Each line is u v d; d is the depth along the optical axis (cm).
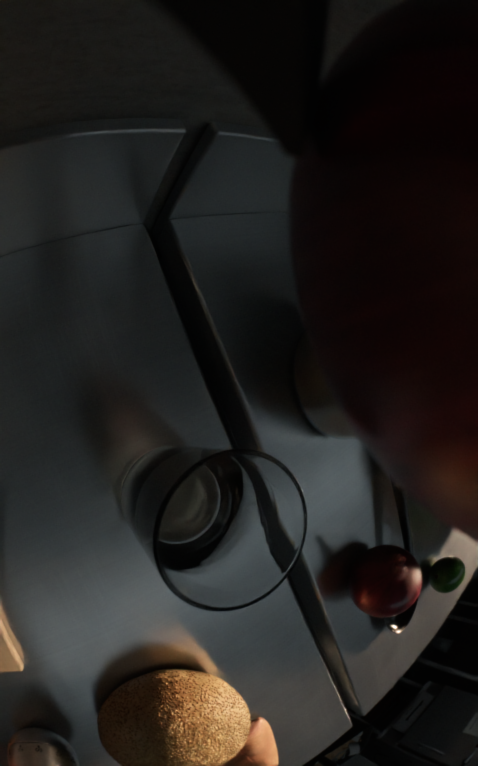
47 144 11.2
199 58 10.4
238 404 25.4
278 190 25.8
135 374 21.5
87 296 20.7
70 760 9.3
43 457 17.8
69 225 19.2
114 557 18.6
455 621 162.5
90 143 12.7
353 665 26.3
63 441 18.6
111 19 6.4
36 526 16.8
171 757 10.5
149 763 10.1
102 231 21.8
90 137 12.2
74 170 14.2
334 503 27.6
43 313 19.1
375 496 30.4
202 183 21.0
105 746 11.1
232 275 26.4
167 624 19.1
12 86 7.6
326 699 23.9
